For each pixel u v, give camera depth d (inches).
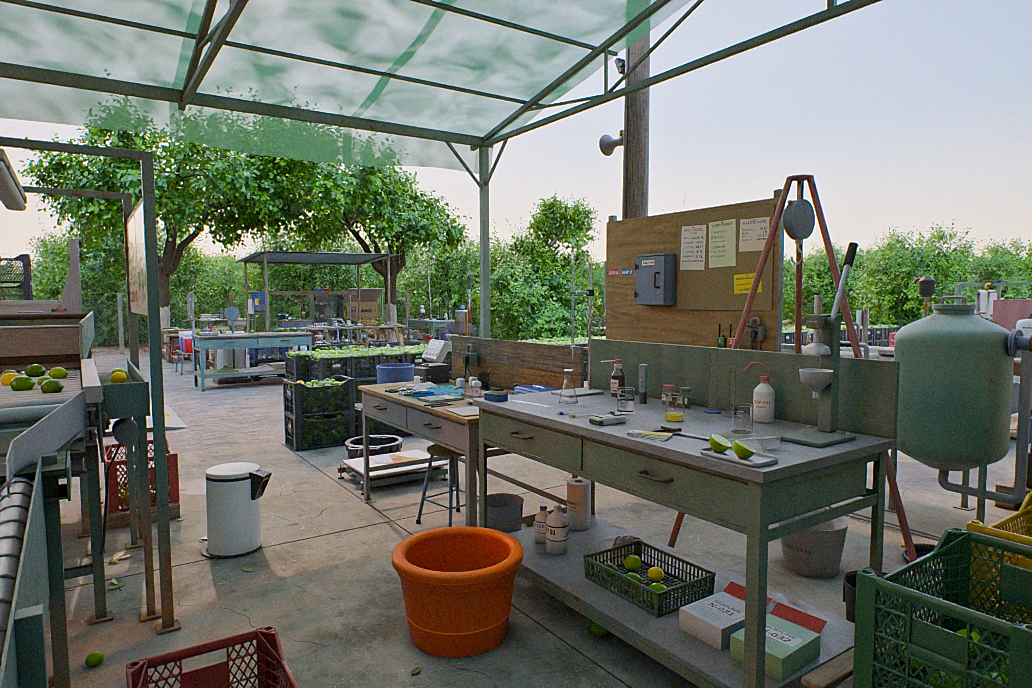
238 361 397.87
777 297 154.23
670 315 182.08
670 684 86.33
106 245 696.79
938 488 173.54
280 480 184.06
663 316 184.27
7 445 80.95
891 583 58.57
